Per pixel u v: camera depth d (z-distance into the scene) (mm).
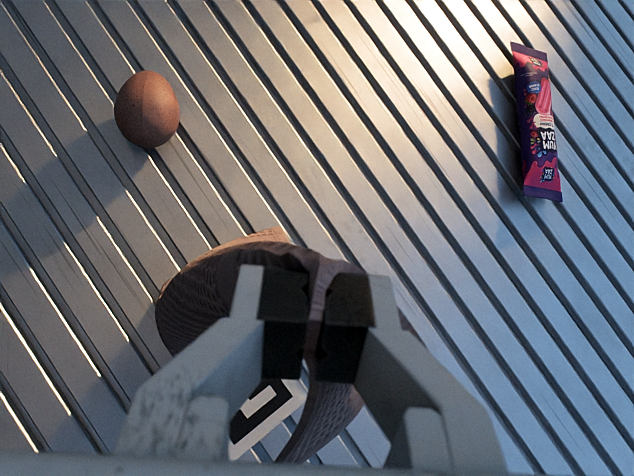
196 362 71
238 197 467
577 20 609
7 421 387
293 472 52
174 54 484
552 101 573
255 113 489
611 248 546
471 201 521
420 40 551
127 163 451
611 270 540
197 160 478
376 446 445
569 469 480
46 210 436
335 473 53
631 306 543
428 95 537
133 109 405
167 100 420
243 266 93
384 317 85
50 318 409
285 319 82
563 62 589
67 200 433
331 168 494
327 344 86
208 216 457
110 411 404
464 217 515
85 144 446
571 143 573
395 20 551
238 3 511
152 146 430
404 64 539
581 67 594
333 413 192
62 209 430
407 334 82
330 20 534
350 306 87
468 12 574
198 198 458
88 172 442
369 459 441
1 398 389
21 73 448
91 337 413
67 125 447
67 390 411
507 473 57
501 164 540
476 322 493
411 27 552
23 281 411
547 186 521
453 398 71
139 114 406
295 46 515
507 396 482
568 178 561
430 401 71
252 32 508
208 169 478
